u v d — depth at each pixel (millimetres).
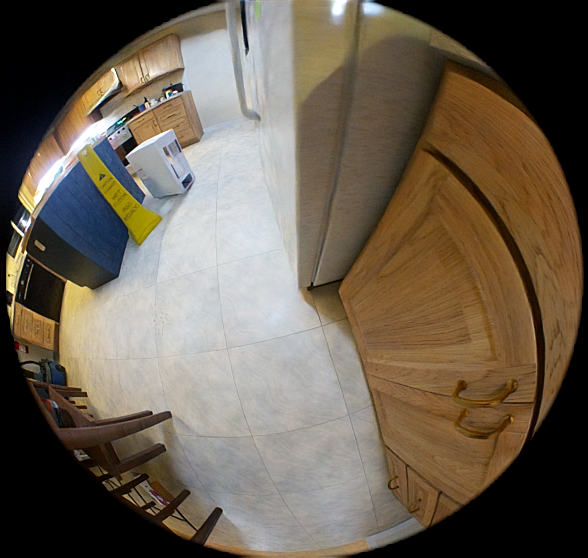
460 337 157
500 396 54
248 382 646
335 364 676
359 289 495
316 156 200
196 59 668
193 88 1155
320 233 385
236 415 575
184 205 1122
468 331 143
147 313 767
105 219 731
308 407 598
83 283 695
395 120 147
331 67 81
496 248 92
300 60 72
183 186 1123
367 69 78
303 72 87
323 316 768
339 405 595
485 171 74
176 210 1105
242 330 744
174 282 848
